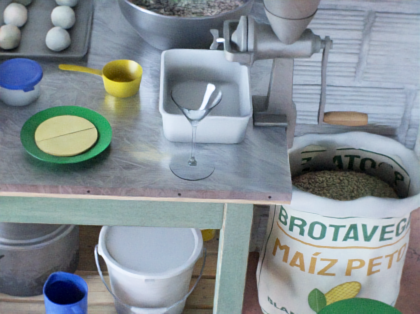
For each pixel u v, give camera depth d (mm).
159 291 2263
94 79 2066
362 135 2555
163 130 1951
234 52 1853
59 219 1935
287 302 2577
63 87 2040
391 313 2329
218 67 2062
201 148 1916
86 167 1858
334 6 2412
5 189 1822
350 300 2355
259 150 1920
